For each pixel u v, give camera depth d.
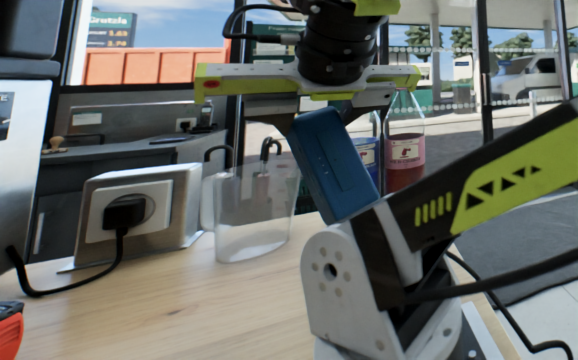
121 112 1.576
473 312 0.293
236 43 1.820
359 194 0.300
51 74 0.409
